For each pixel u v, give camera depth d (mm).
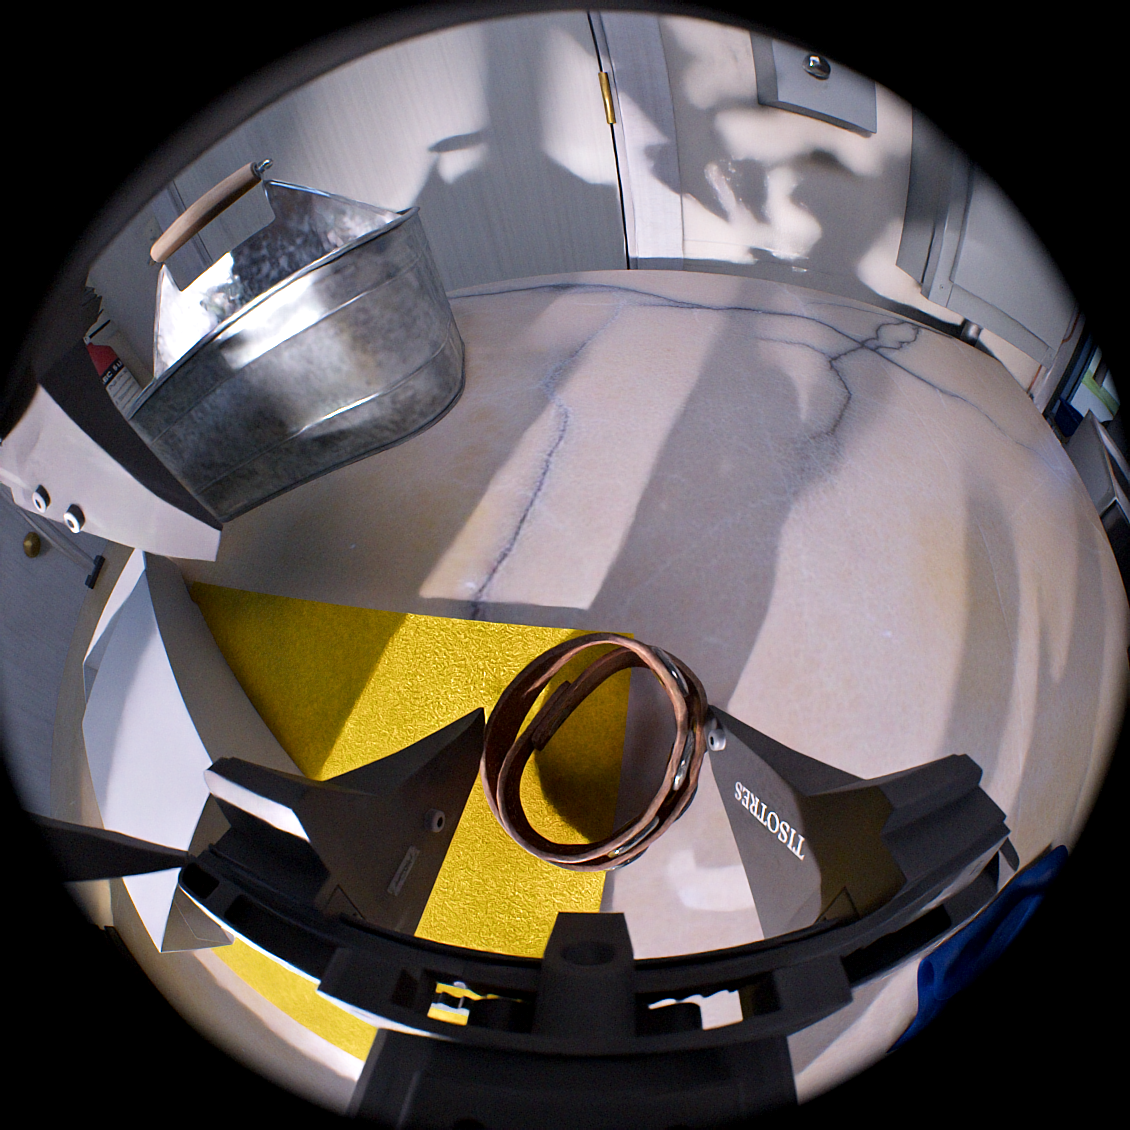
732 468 189
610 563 173
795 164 240
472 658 159
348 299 151
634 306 299
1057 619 94
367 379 195
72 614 400
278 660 173
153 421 148
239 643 184
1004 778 75
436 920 104
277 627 184
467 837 122
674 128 240
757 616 150
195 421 166
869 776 106
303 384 181
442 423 245
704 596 158
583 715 141
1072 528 110
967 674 110
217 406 167
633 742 135
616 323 283
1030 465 150
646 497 188
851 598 144
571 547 180
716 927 91
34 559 270
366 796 60
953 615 125
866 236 292
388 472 230
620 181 364
